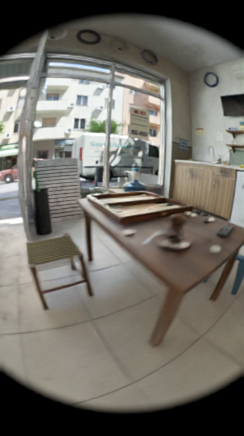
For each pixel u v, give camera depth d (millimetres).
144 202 969
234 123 1924
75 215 2056
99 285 916
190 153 2970
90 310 708
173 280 328
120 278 998
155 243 503
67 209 2005
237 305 646
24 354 347
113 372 363
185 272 352
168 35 1184
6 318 499
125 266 1134
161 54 1798
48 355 387
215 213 2174
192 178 2488
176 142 2694
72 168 2054
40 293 614
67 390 246
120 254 1294
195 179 2435
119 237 542
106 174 2376
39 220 1463
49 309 659
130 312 714
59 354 409
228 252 427
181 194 2767
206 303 726
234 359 320
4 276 809
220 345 424
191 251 450
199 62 1774
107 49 1442
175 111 2476
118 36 1324
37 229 1500
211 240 517
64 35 961
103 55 1512
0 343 343
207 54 1428
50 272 976
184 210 839
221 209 2067
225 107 1848
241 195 1744
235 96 1563
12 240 1321
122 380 326
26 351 366
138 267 1125
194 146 2875
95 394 251
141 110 2345
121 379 330
